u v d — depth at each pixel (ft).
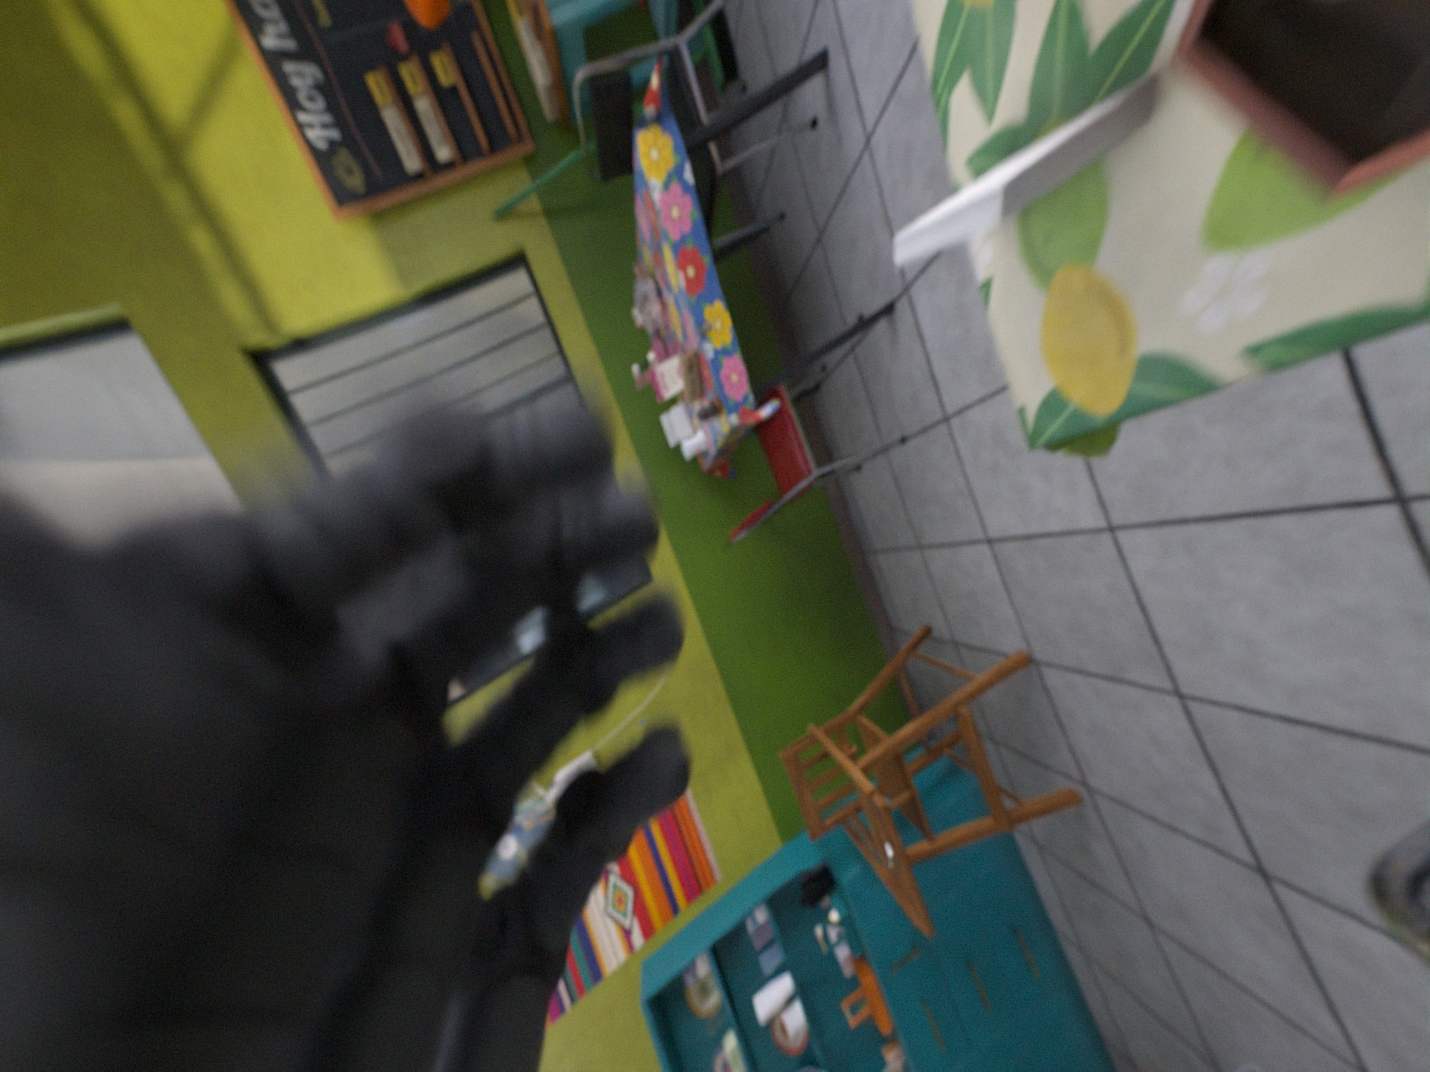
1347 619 3.506
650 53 5.877
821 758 7.031
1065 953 7.871
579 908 0.284
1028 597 5.544
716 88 8.199
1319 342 1.244
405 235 7.539
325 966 0.186
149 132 7.146
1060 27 1.457
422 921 0.223
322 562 0.173
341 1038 0.200
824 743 6.442
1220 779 4.577
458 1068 0.240
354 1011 0.204
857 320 6.388
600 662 0.286
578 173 7.915
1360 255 1.168
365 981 0.209
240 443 7.248
